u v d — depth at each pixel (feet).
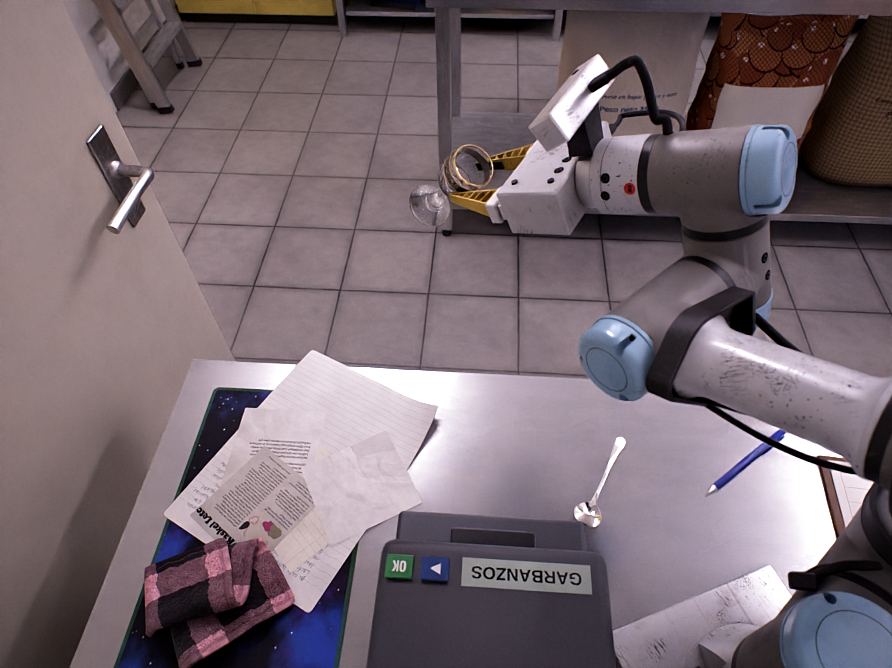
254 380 2.756
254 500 2.392
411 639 1.642
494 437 2.563
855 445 1.094
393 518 2.354
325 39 10.443
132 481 3.217
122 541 2.313
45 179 2.453
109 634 2.114
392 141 8.613
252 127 8.868
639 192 1.574
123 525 3.165
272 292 6.883
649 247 7.245
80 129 2.633
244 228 7.542
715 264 1.539
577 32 6.105
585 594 1.707
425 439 2.562
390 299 6.795
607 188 1.621
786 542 2.278
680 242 7.291
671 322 1.391
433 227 7.509
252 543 2.207
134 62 8.498
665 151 1.514
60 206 2.547
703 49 10.070
